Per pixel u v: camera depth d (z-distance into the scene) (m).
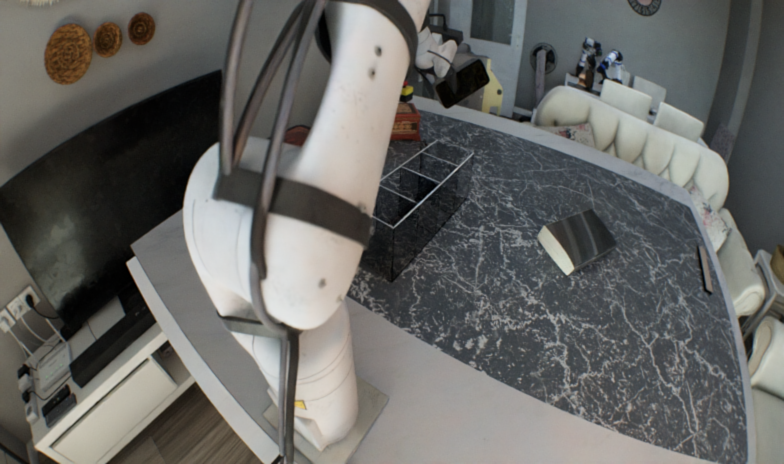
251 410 0.351
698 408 0.238
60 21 0.585
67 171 0.691
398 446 0.319
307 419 0.257
